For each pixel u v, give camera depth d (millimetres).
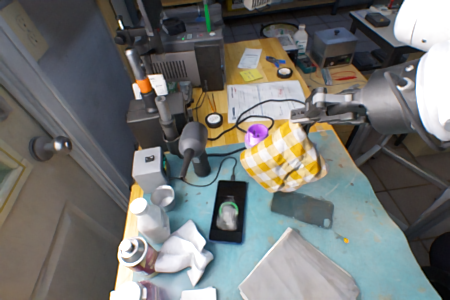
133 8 1346
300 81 890
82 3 853
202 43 759
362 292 435
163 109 521
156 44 695
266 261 468
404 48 1026
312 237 507
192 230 524
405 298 423
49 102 590
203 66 804
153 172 546
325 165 409
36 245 537
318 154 400
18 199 509
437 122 200
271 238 512
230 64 1012
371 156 1457
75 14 795
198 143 497
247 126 752
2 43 479
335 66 1291
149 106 591
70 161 700
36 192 559
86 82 800
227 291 453
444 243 776
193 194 601
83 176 753
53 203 608
